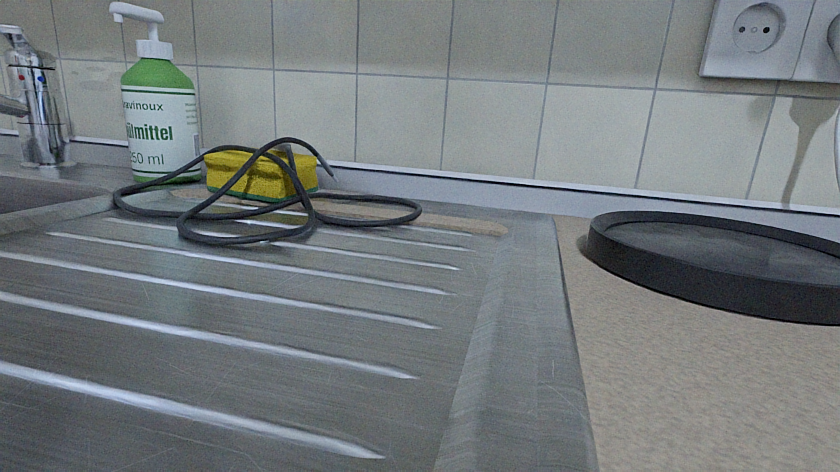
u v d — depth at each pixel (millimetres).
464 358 197
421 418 157
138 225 357
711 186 447
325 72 507
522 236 374
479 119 482
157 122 465
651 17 421
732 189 443
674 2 413
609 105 449
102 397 157
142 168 479
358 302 245
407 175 514
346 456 138
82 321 207
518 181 487
